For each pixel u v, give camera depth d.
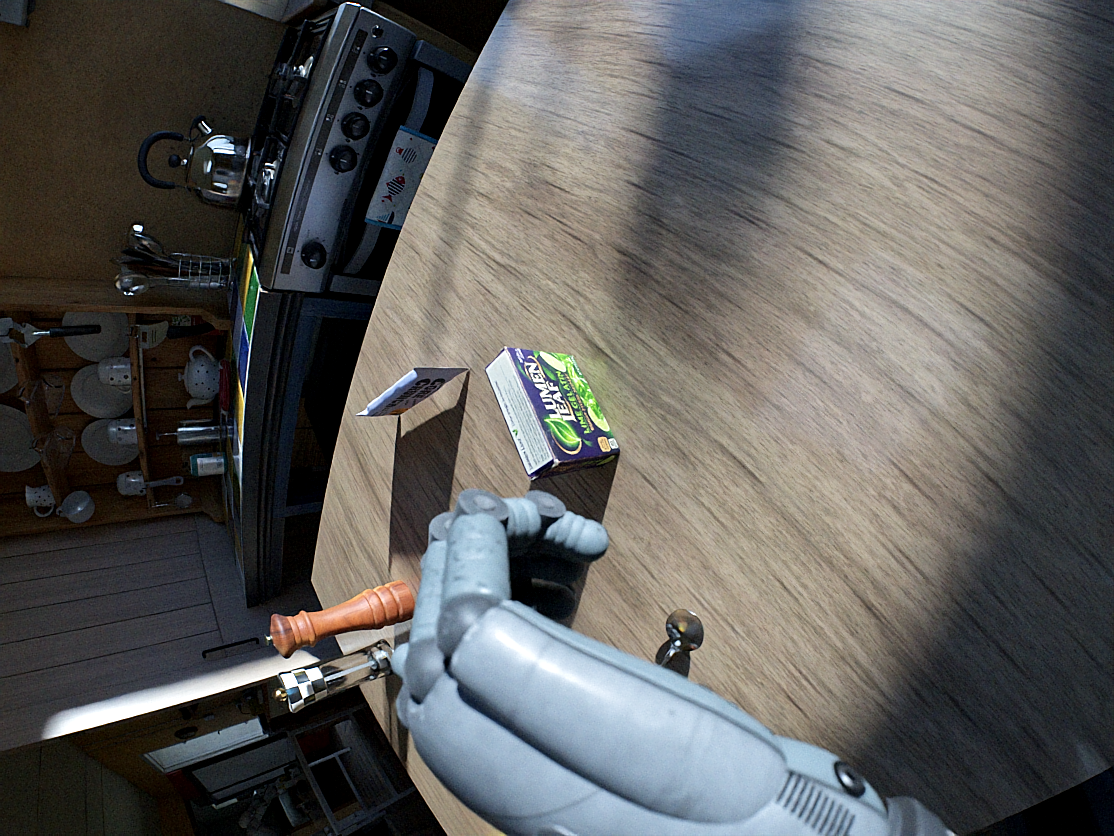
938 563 0.172
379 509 0.585
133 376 0.892
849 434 0.205
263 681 1.047
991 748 0.140
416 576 0.529
